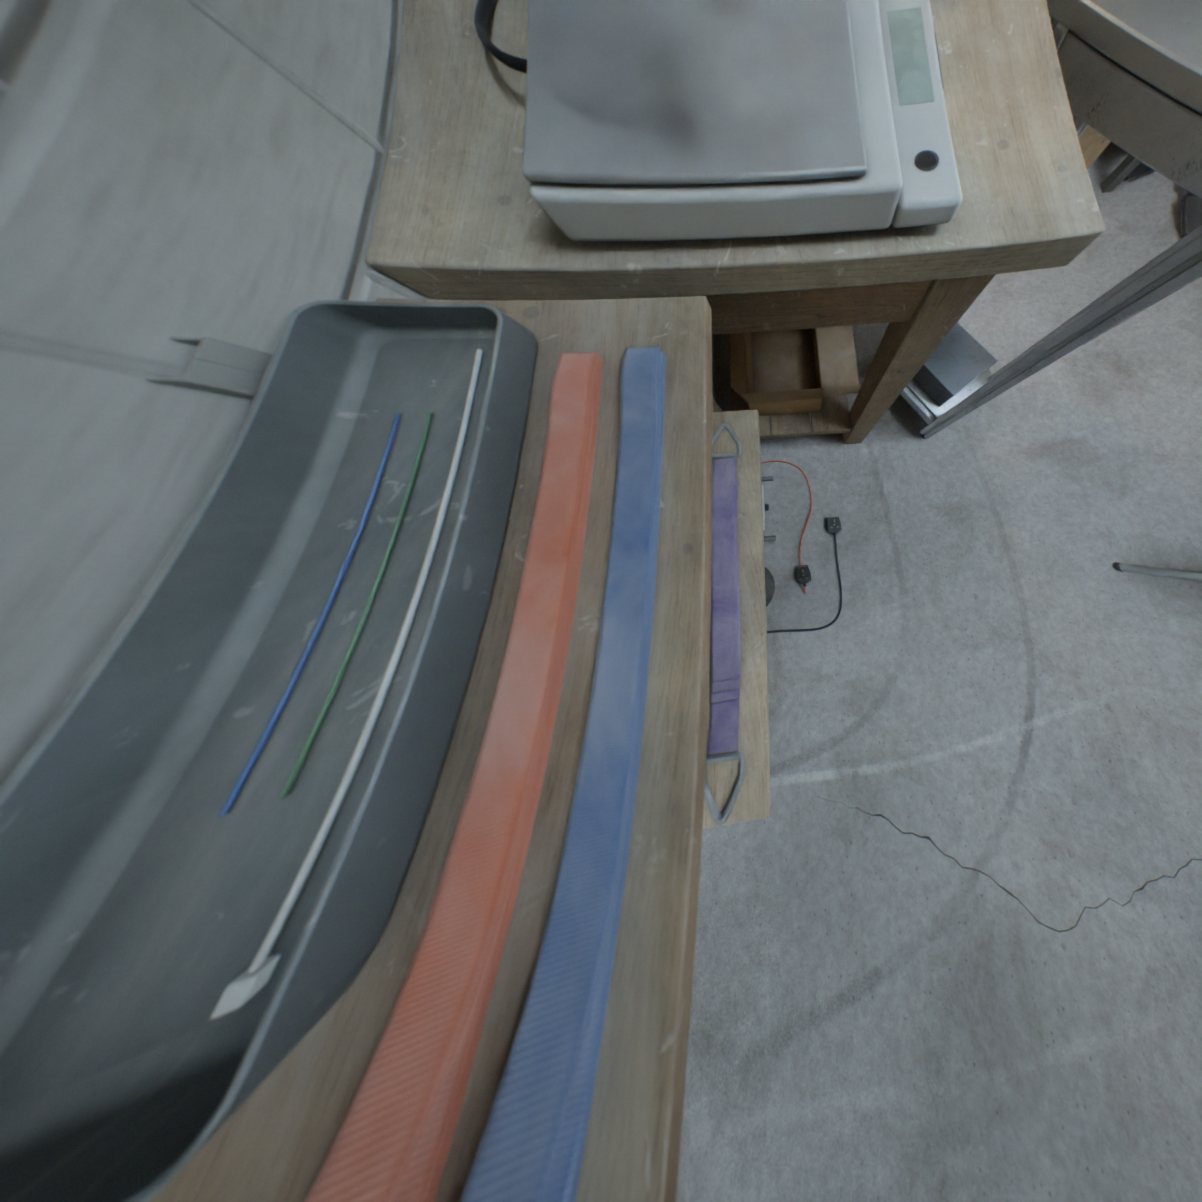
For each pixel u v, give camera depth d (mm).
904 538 1065
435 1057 147
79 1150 149
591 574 200
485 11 312
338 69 273
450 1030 148
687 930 165
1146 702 961
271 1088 160
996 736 931
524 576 189
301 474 206
